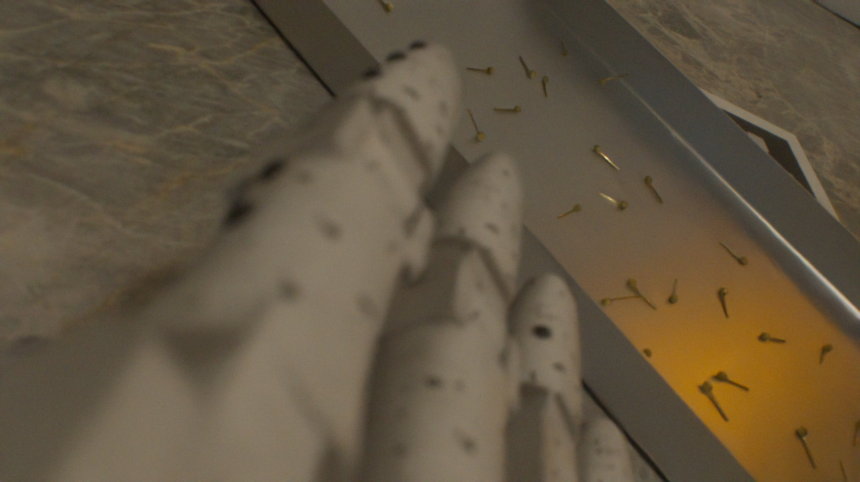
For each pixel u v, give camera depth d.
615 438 0.100
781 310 0.270
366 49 0.207
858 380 0.264
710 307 0.248
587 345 0.189
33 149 0.161
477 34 0.295
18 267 0.142
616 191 0.268
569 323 0.099
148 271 0.155
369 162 0.059
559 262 0.186
